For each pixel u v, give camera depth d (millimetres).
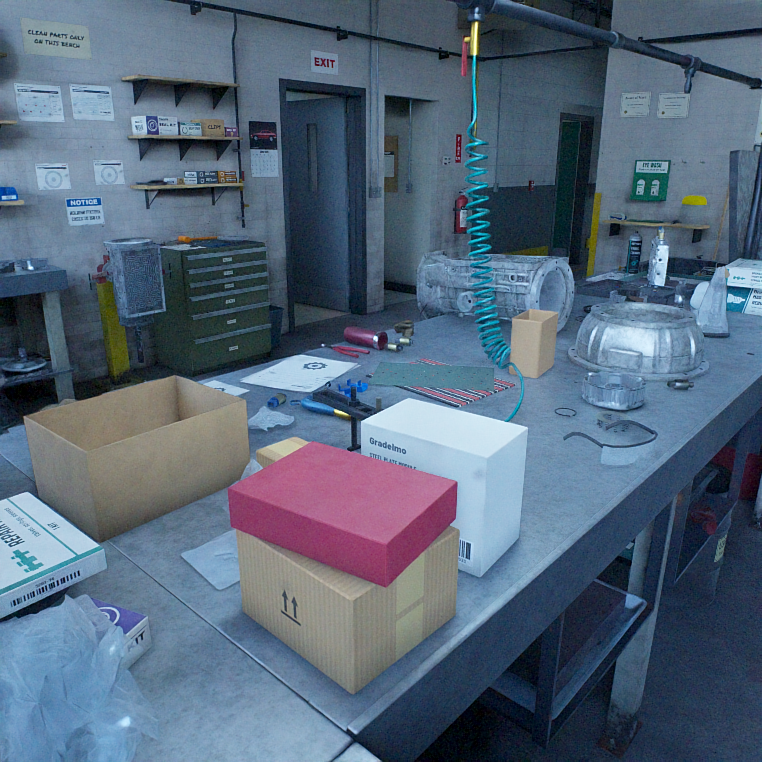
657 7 5773
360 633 702
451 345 2104
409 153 7203
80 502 1018
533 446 1357
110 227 4496
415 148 7155
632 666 1638
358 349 2019
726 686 1913
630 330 1788
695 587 2218
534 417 1511
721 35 5410
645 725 1782
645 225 6313
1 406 3771
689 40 5666
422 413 1016
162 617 842
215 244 4717
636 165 6223
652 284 3001
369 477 820
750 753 1689
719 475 2303
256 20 4976
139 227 4653
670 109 5896
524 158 8198
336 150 6221
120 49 4276
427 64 6504
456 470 901
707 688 1907
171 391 1307
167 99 4594
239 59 4944
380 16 5902
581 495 1157
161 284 4082
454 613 844
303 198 6665
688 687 1912
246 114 5098
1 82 3809
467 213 7326
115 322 4372
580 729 1771
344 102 6028
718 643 2089
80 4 4031
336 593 693
